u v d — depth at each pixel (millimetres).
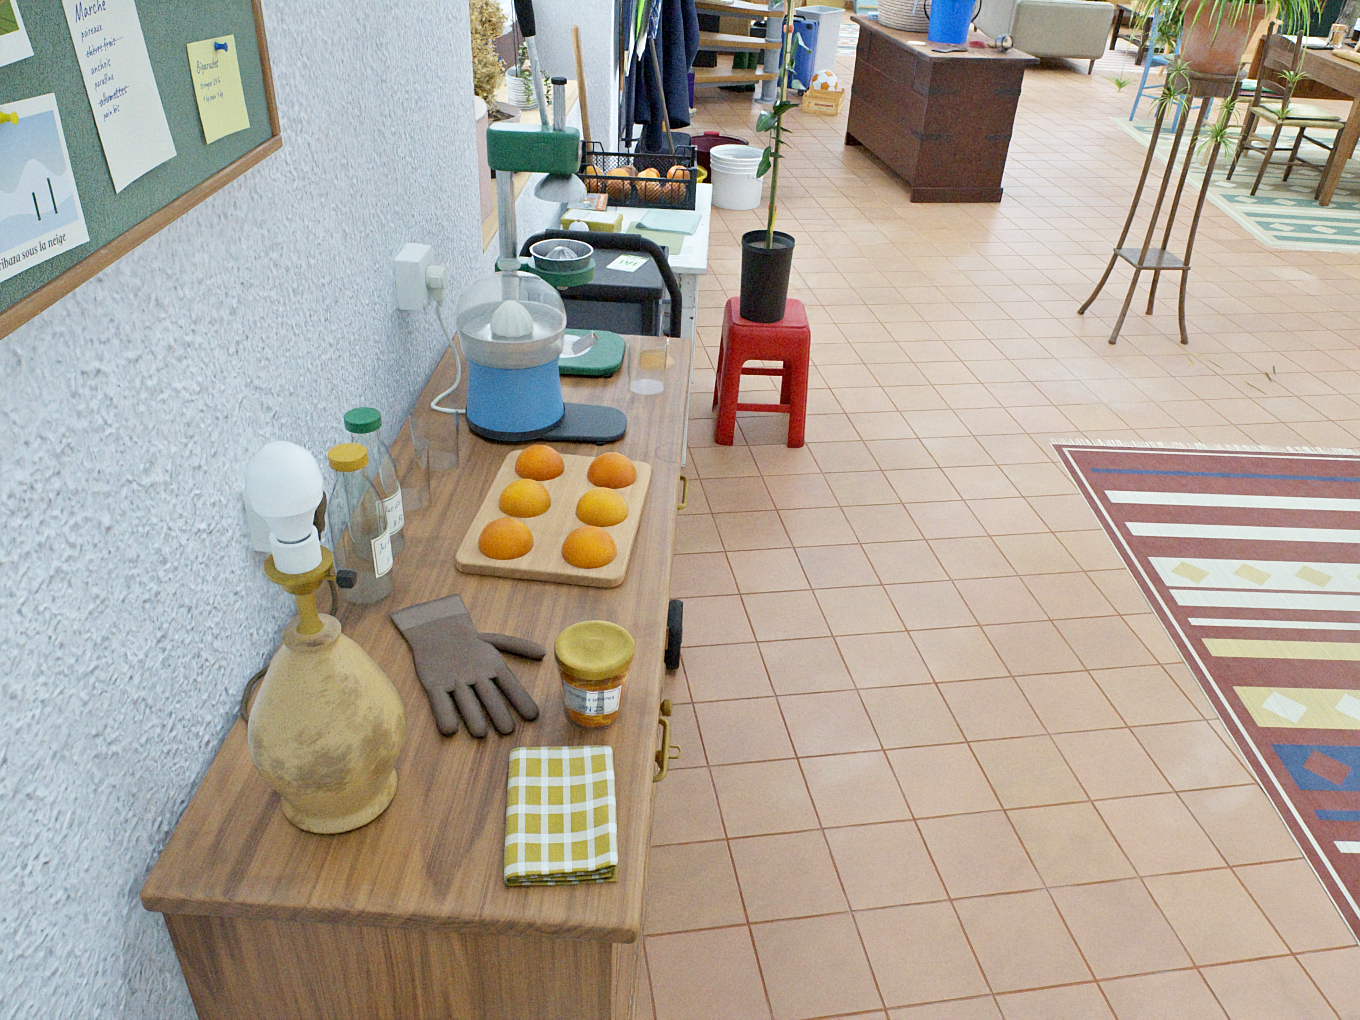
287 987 1042
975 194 6040
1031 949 1966
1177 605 2886
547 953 994
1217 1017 1868
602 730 1136
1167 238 4453
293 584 874
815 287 4809
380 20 1497
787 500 3256
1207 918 2042
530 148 1698
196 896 942
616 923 938
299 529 861
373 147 1501
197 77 958
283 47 1174
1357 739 2475
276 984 1040
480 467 1585
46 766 818
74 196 784
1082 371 4167
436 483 1541
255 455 834
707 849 2125
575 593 1336
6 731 766
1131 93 9073
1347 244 5718
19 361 755
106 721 899
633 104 5114
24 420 765
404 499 1501
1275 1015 1876
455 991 1033
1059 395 3973
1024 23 9490
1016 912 2033
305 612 915
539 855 981
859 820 2206
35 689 798
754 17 7876
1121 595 2919
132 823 952
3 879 774
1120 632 2780
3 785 767
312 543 877
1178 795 2307
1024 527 3188
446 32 1856
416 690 1175
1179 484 3444
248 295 1124
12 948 789
